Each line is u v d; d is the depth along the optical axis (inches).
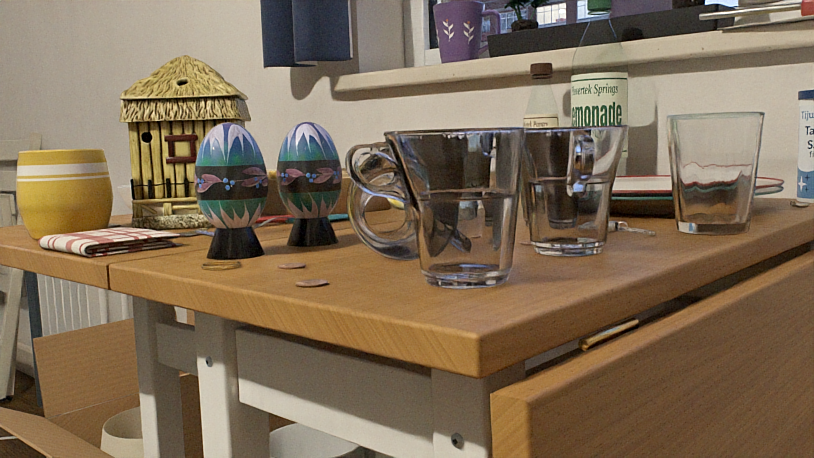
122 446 63.42
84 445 58.37
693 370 17.86
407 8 60.63
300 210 25.14
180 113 31.32
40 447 51.05
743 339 20.28
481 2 51.77
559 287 17.20
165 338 33.88
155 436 34.82
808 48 36.68
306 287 18.17
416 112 54.38
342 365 19.66
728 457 19.67
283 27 58.60
